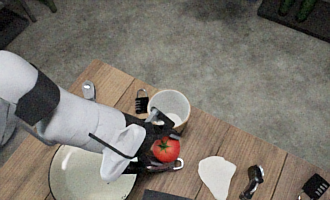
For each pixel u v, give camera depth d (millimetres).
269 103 1522
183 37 1800
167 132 471
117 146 346
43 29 1882
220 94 1564
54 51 1774
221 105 1526
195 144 635
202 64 1680
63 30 1869
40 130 315
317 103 1511
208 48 1743
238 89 1577
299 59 1672
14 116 266
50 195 587
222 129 652
